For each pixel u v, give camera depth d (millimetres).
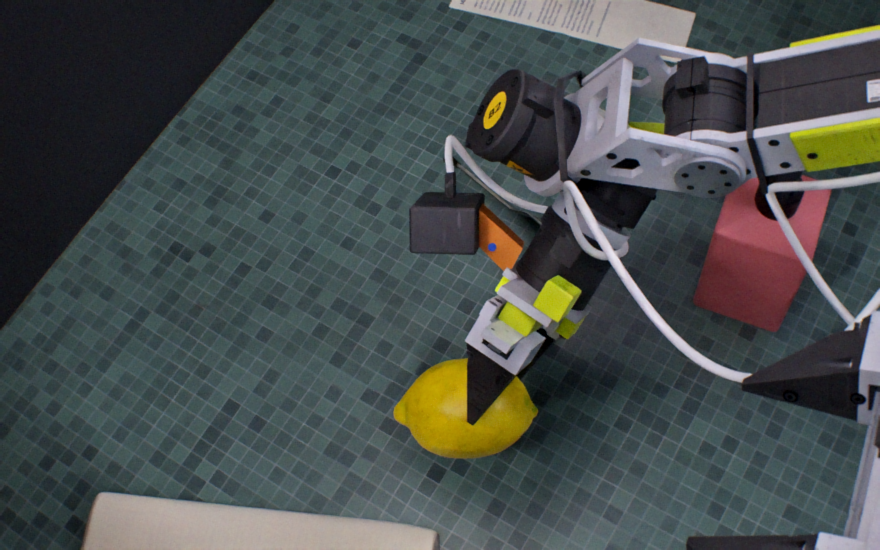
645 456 838
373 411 872
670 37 1037
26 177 874
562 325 731
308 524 808
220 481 851
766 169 629
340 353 899
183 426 876
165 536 805
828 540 429
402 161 987
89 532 807
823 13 1042
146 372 902
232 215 972
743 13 1047
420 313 912
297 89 1036
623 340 887
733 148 617
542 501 827
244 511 818
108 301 938
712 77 632
